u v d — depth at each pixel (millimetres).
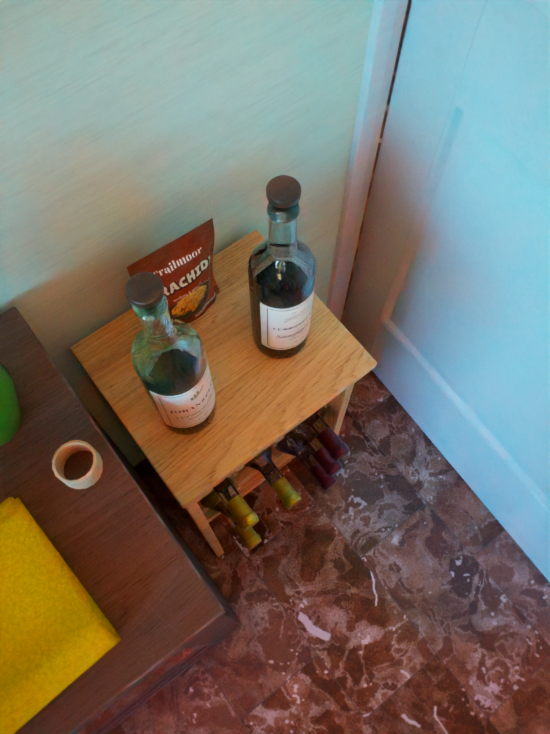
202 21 608
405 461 1499
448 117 842
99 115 616
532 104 712
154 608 598
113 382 844
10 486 643
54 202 665
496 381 1117
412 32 808
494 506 1410
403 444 1516
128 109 633
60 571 597
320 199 1030
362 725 1283
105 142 647
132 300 543
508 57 704
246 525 989
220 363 855
